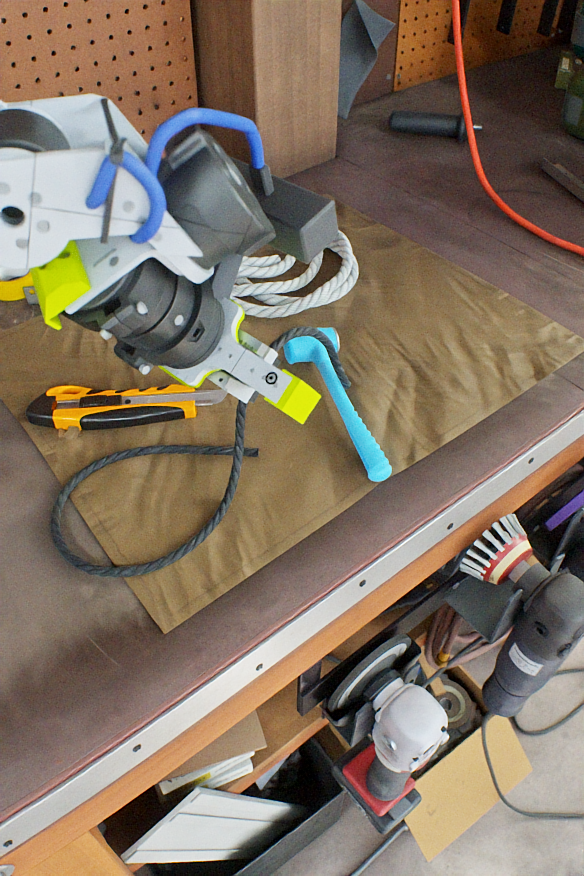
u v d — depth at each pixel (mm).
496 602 800
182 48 878
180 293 397
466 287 765
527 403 643
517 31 1243
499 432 619
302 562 532
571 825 1217
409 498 572
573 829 1212
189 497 575
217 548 540
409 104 1117
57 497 569
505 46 1248
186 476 591
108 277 357
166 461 603
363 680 718
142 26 828
